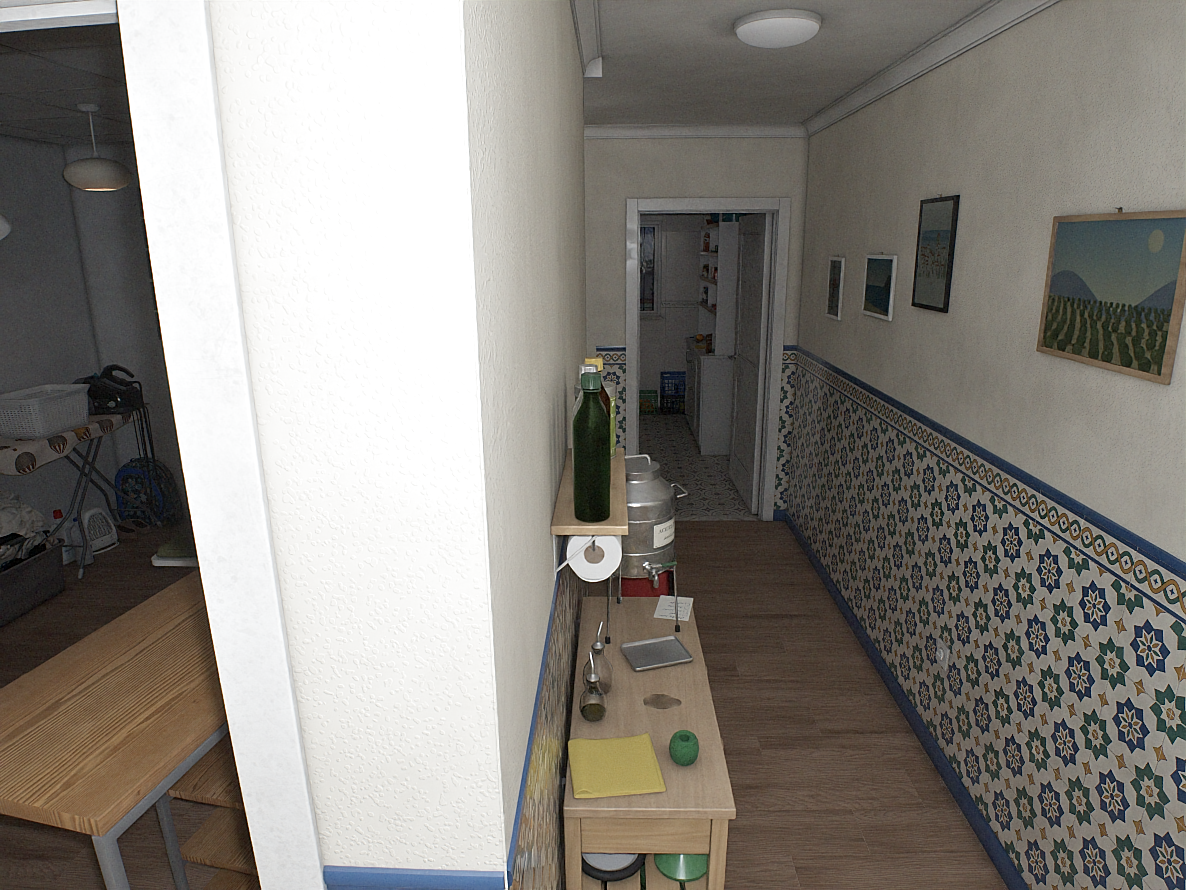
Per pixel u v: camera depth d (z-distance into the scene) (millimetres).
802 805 2422
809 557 4330
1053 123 1877
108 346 4788
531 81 998
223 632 666
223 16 537
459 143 557
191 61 536
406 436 622
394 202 570
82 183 3293
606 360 4718
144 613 1735
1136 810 1557
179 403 608
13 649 3385
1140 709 1558
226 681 680
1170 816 1453
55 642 3454
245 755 703
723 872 1480
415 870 746
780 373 4696
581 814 1437
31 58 2464
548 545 1259
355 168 564
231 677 679
